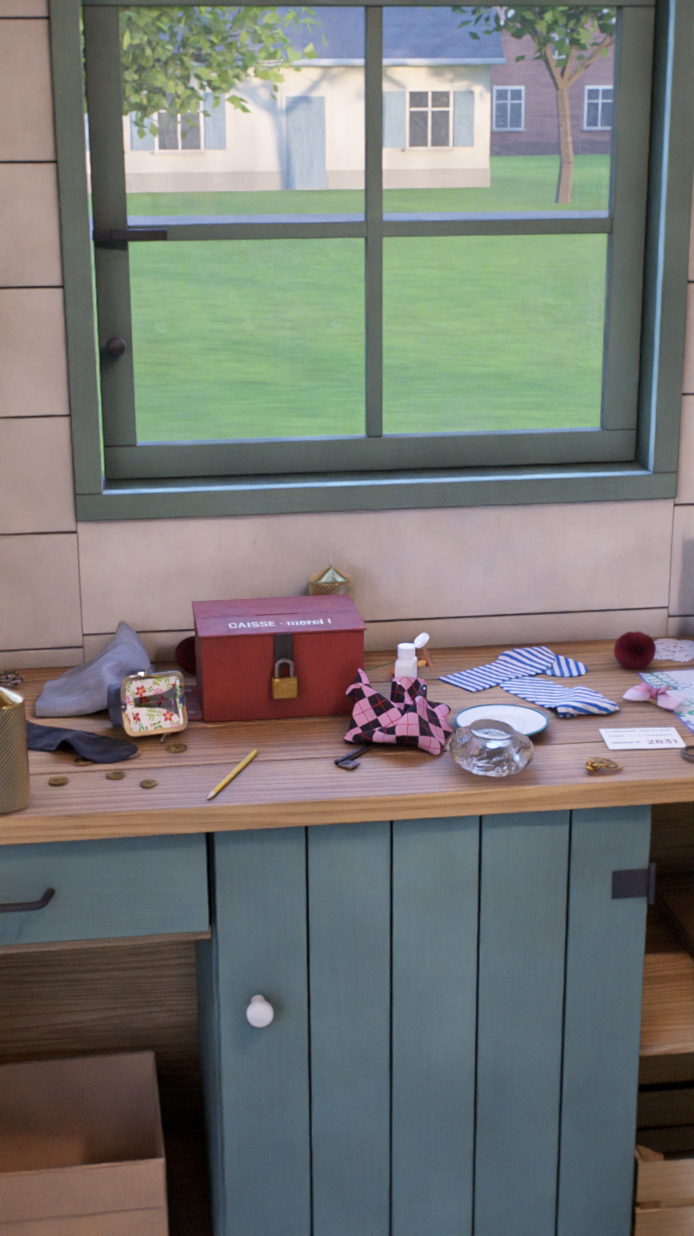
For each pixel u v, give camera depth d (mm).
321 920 2158
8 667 2564
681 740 2257
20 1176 2331
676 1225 2502
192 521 2539
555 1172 2316
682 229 2502
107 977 2718
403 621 2631
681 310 2537
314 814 2087
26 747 2053
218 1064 2220
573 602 2661
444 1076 2247
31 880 2086
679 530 2650
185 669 2534
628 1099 2298
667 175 2477
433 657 2600
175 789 2116
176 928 2132
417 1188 2292
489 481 2572
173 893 2117
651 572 2664
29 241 2391
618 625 2683
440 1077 2247
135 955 2714
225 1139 2229
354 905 2158
